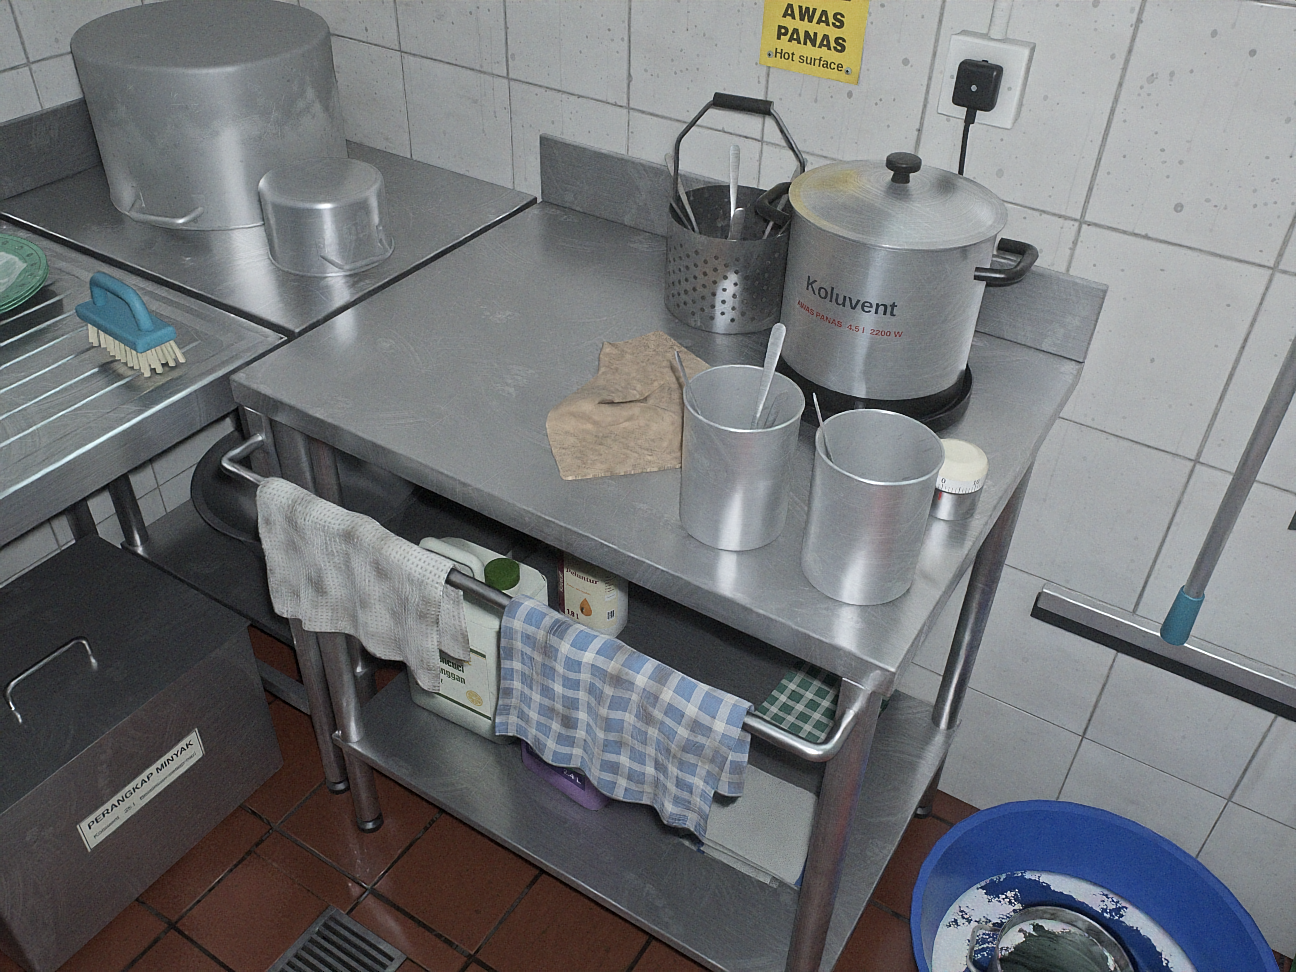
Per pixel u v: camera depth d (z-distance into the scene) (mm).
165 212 1525
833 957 1391
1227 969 1491
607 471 1123
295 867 1714
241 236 1524
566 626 1041
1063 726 1647
